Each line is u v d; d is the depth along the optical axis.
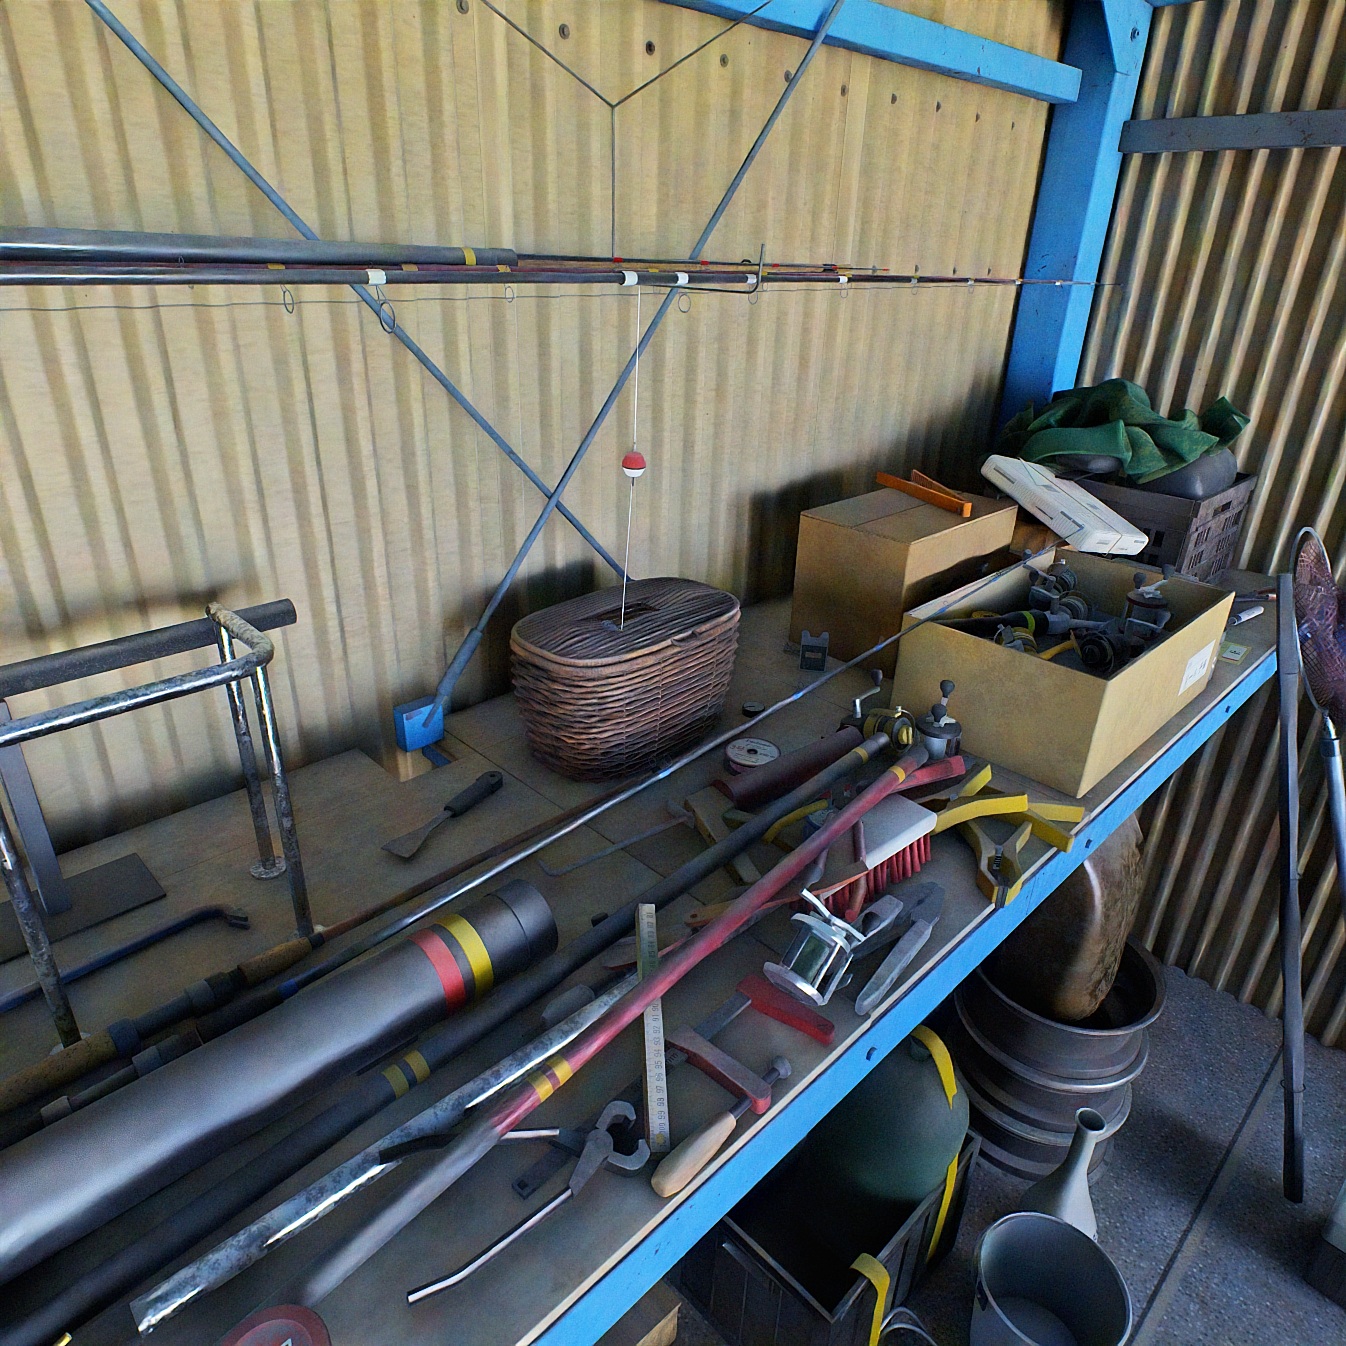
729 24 1.355
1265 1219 1.883
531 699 1.188
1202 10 1.895
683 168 1.382
